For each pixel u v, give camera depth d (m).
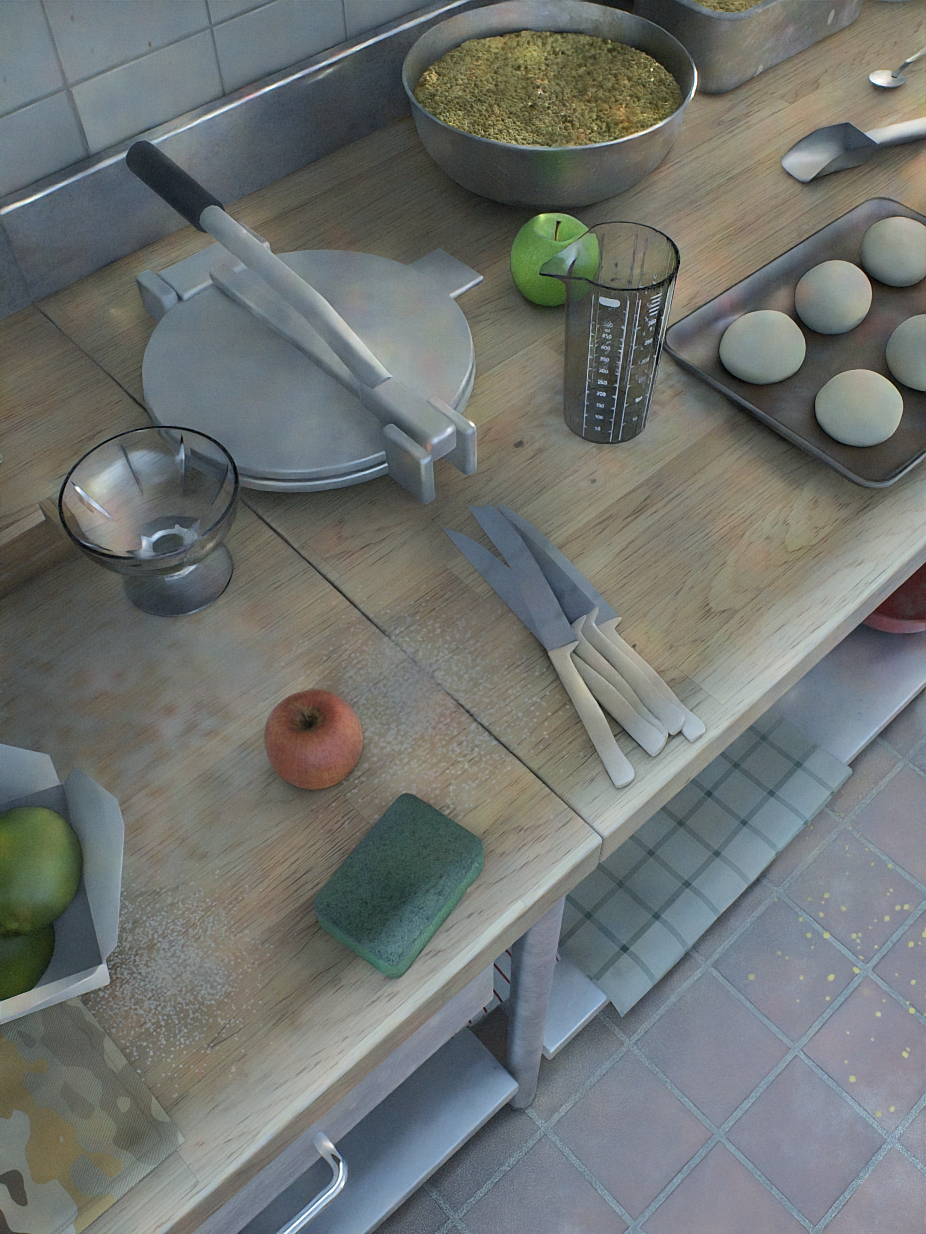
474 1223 1.384
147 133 1.028
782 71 1.267
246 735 0.766
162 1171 0.605
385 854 0.679
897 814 1.702
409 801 0.700
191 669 0.798
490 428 0.935
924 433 0.923
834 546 0.856
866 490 0.889
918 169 1.150
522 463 0.911
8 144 0.953
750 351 0.930
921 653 1.610
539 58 1.128
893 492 0.887
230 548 0.863
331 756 0.703
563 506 0.883
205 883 0.704
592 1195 1.400
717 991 1.549
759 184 1.136
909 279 1.015
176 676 0.795
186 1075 0.635
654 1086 1.477
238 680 0.792
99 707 0.781
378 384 0.857
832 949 1.581
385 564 0.852
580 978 1.344
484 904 0.693
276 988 0.664
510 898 0.695
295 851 0.716
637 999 1.338
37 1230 0.587
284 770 0.710
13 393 0.970
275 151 1.125
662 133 1.024
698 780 1.494
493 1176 1.417
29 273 1.018
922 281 1.039
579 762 0.750
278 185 1.146
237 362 0.915
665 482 0.897
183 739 0.765
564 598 0.813
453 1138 1.240
